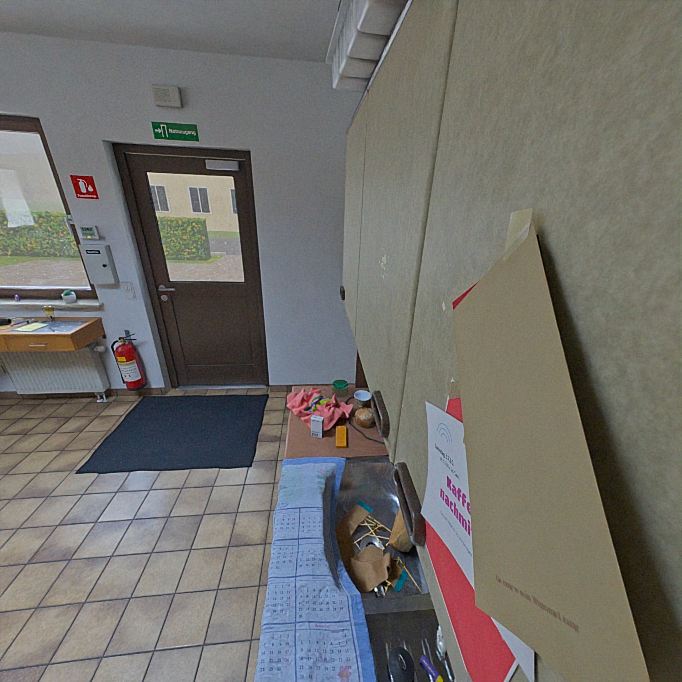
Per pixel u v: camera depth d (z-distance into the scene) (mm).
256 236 2595
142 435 2496
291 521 927
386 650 680
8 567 1626
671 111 111
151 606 1478
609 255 132
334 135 2252
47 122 2100
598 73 138
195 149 2312
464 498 255
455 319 258
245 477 2152
